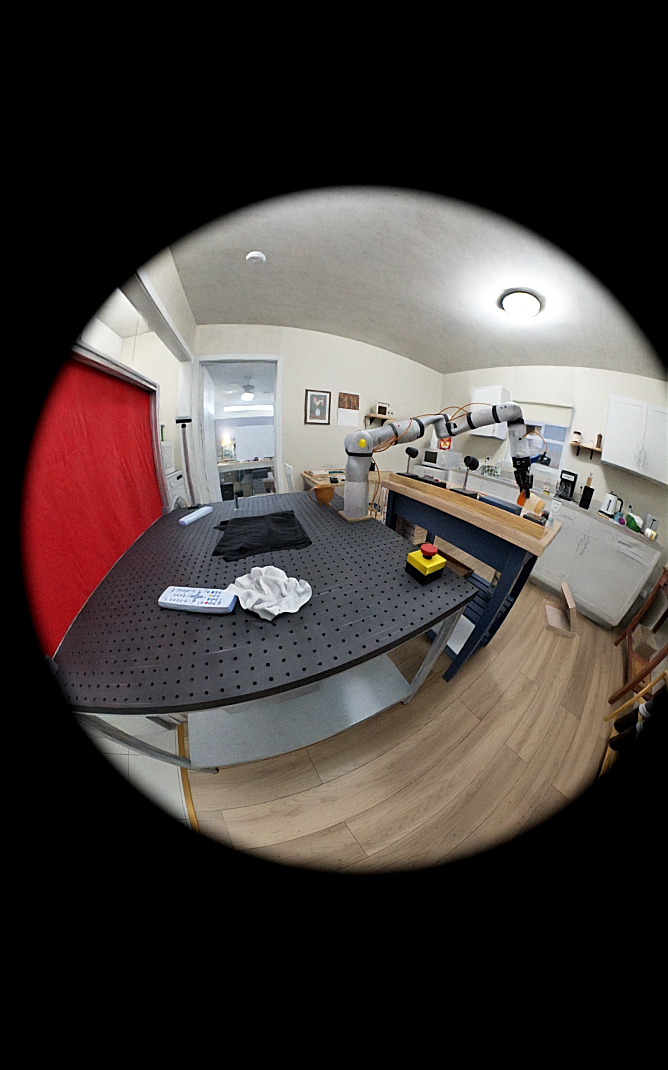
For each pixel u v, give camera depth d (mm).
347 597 399
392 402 2398
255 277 621
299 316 1238
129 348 648
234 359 1327
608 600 891
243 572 438
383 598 402
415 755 523
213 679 197
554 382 1293
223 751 337
